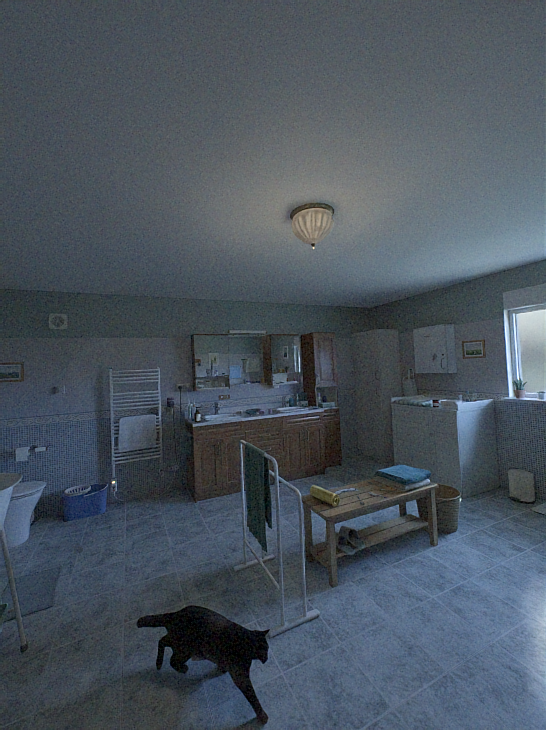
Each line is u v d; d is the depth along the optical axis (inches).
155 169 56.27
